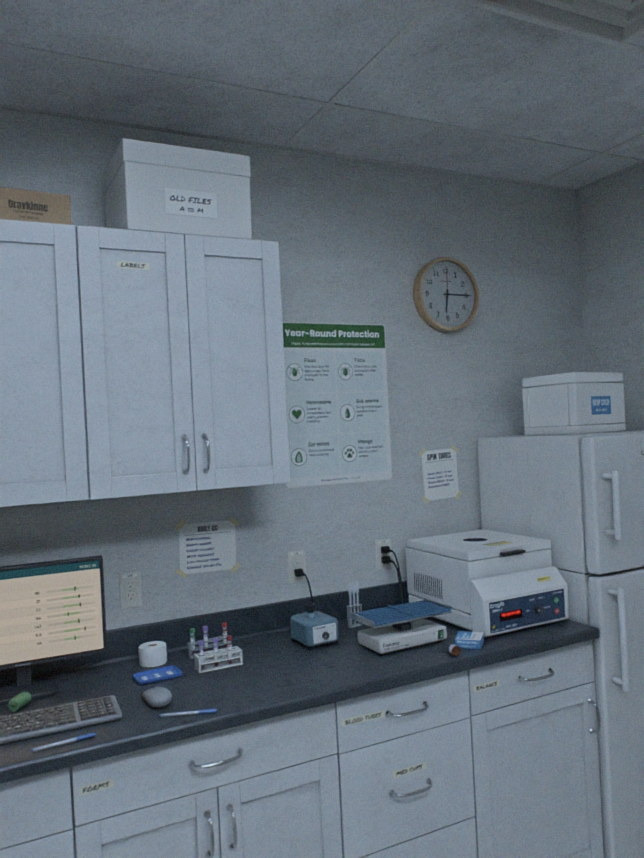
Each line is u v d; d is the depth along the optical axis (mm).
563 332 3174
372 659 2143
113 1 1669
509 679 2220
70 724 1729
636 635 2437
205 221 2108
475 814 2154
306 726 1906
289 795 1887
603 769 2382
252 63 1979
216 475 2097
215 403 2110
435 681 2096
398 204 2798
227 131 2411
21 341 1876
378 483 2725
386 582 2730
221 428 2116
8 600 1988
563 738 2325
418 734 2064
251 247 2165
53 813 1619
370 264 2734
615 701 2384
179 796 1748
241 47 1894
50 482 1892
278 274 2203
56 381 1912
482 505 2890
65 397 1914
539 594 2377
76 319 1932
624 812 2390
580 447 2427
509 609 2318
